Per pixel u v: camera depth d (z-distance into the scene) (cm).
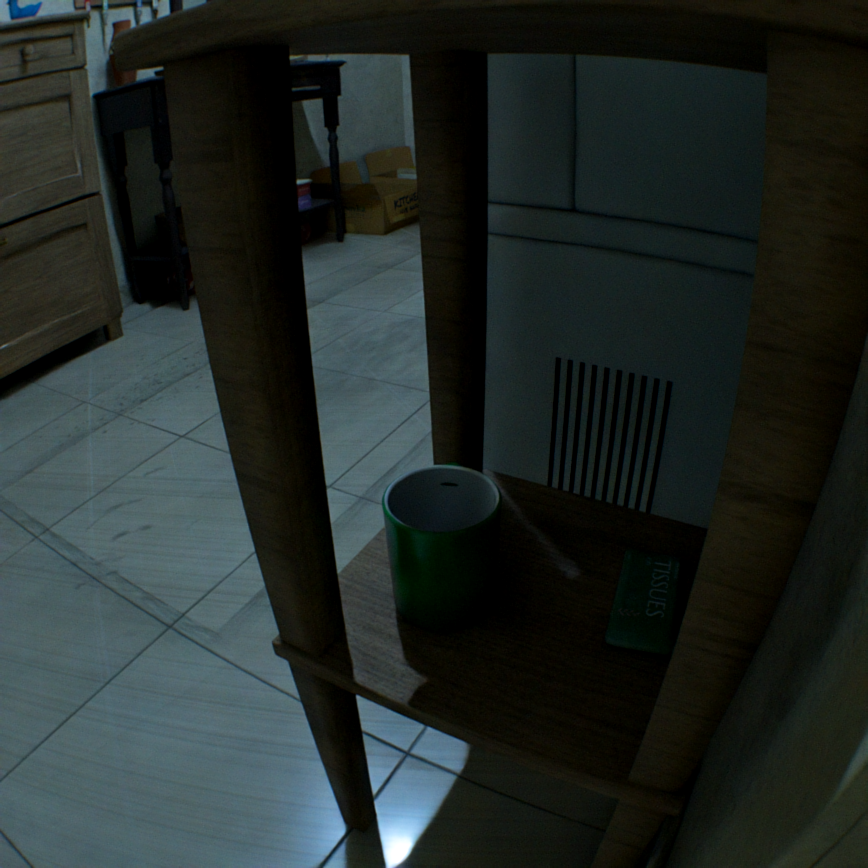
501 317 61.7
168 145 178.6
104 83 179.8
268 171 28.8
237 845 59.5
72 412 148.3
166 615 90.3
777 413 20.3
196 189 28.6
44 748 68.0
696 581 25.4
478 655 44.1
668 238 49.8
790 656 32.6
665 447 59.3
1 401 157.3
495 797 64.9
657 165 47.2
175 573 98.3
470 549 42.0
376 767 68.9
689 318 52.2
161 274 229.6
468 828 61.6
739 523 23.1
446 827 61.8
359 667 43.6
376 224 278.3
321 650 44.6
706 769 51.5
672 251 50.2
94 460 128.4
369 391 149.3
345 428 135.4
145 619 89.4
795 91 14.9
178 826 60.9
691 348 53.4
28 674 78.6
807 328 18.4
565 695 40.6
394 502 46.1
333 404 144.6
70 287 168.8
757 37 16.8
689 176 46.3
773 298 18.6
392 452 126.8
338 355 167.5
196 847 58.8
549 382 62.5
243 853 58.6
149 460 127.5
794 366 19.2
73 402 153.2
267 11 20.1
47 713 73.0
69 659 81.7
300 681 48.0
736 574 24.2
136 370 167.5
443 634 46.0
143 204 213.2
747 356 20.0
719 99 41.8
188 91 25.9
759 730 33.7
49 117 143.4
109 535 106.6
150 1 179.8
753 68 32.6
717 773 43.6
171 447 131.6
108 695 76.7
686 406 56.2
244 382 33.6
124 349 181.8
